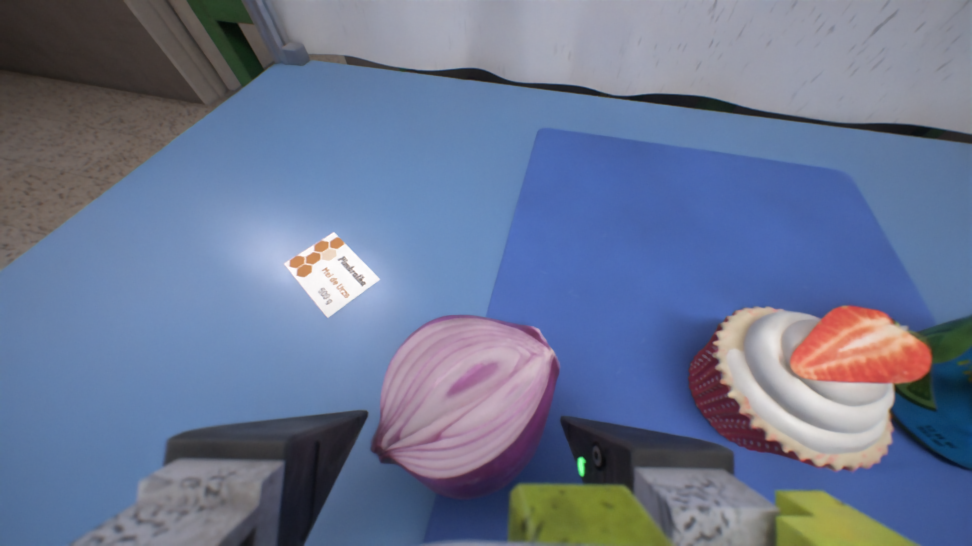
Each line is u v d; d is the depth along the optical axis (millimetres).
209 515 57
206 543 51
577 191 253
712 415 153
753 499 64
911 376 100
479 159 281
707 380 151
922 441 151
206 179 266
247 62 593
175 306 200
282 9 358
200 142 295
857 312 113
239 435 71
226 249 226
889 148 291
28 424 163
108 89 1766
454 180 266
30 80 1820
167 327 193
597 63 328
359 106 329
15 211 1250
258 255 223
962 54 262
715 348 145
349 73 368
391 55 367
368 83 355
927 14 242
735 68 312
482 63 368
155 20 1396
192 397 170
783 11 269
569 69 341
